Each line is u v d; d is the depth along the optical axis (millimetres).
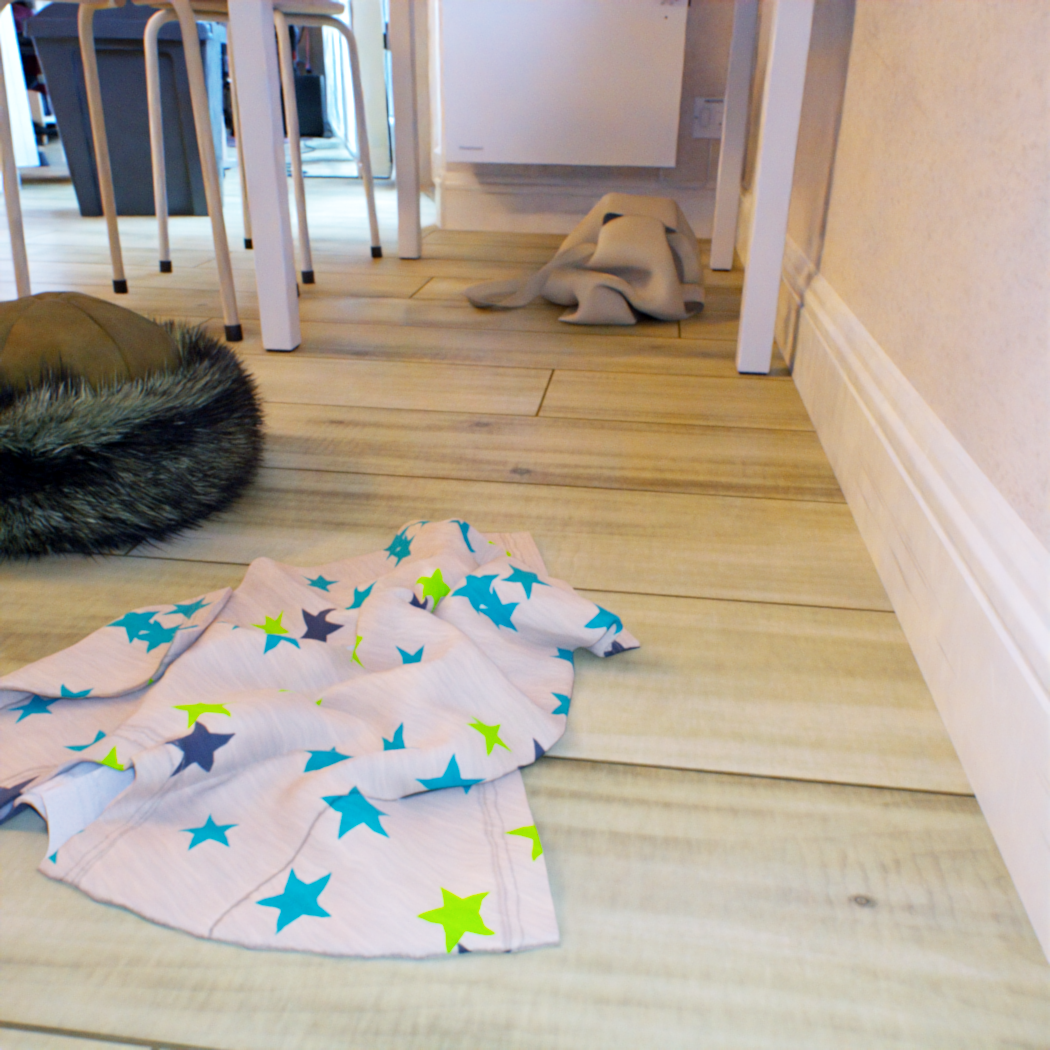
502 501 841
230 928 411
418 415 1050
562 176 2262
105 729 534
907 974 400
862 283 920
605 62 2066
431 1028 374
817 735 546
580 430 1013
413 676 522
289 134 1608
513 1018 379
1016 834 448
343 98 4168
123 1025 374
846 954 409
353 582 688
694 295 1495
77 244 2050
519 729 523
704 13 2088
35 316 751
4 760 506
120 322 786
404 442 972
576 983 394
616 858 457
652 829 475
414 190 1877
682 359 1277
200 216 2467
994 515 525
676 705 570
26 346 733
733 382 1183
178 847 445
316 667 569
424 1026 375
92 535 731
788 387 1167
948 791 504
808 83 1342
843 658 619
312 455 935
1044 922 413
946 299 658
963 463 591
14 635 630
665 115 2095
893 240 813
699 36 2108
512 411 1067
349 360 1248
